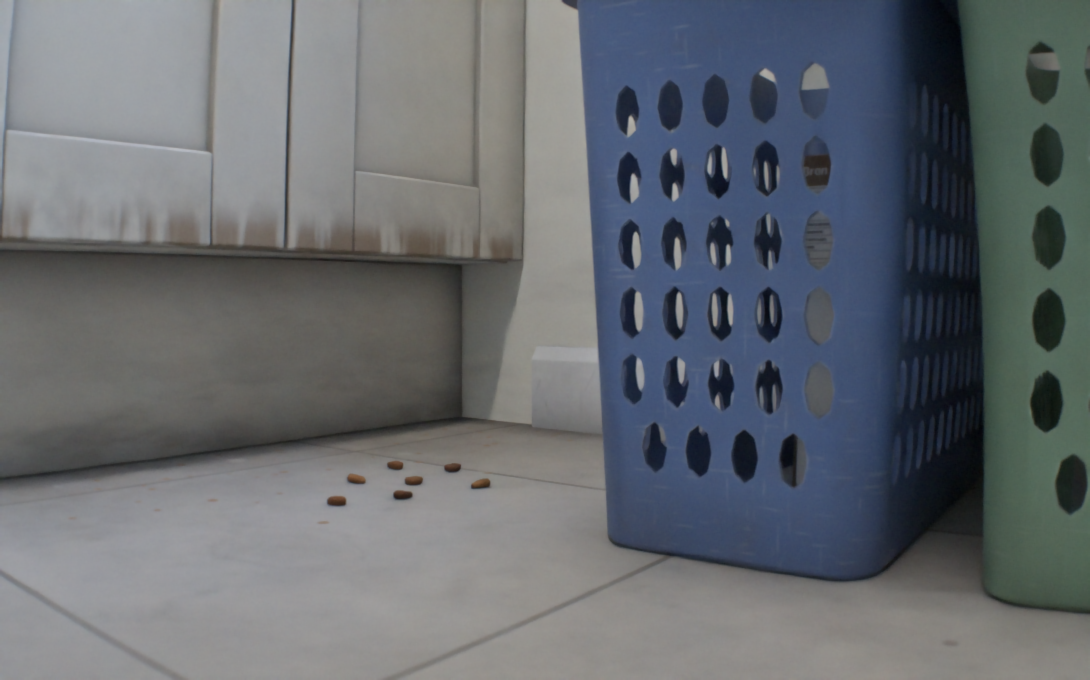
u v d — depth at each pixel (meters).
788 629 0.314
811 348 0.366
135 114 0.538
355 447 0.713
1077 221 0.301
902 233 0.359
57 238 0.494
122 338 0.609
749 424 0.384
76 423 0.580
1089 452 0.303
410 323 0.844
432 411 0.871
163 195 0.551
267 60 0.611
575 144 0.821
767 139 0.370
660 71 0.396
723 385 0.549
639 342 0.413
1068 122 0.299
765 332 0.602
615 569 0.393
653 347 0.409
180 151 0.559
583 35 0.421
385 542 0.433
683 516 0.406
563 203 0.831
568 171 0.827
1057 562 0.312
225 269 0.679
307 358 0.747
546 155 0.840
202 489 0.540
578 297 0.824
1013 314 0.318
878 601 0.340
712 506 0.397
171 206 0.556
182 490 0.534
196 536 0.430
